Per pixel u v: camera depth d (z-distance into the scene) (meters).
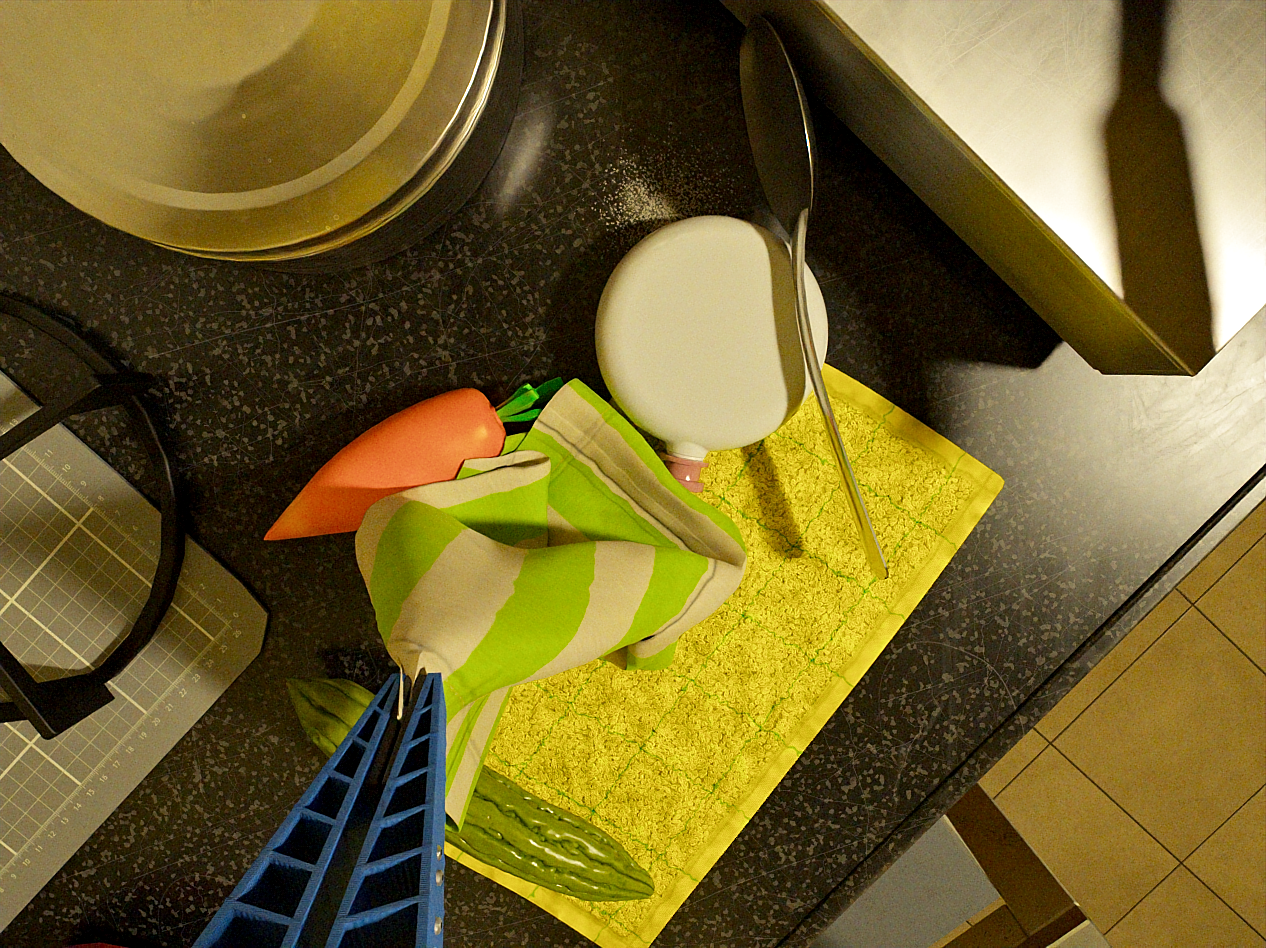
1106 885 1.295
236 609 0.379
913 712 0.390
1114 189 0.279
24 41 0.273
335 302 0.363
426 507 0.290
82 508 0.372
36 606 0.378
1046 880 0.548
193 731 0.390
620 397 0.343
